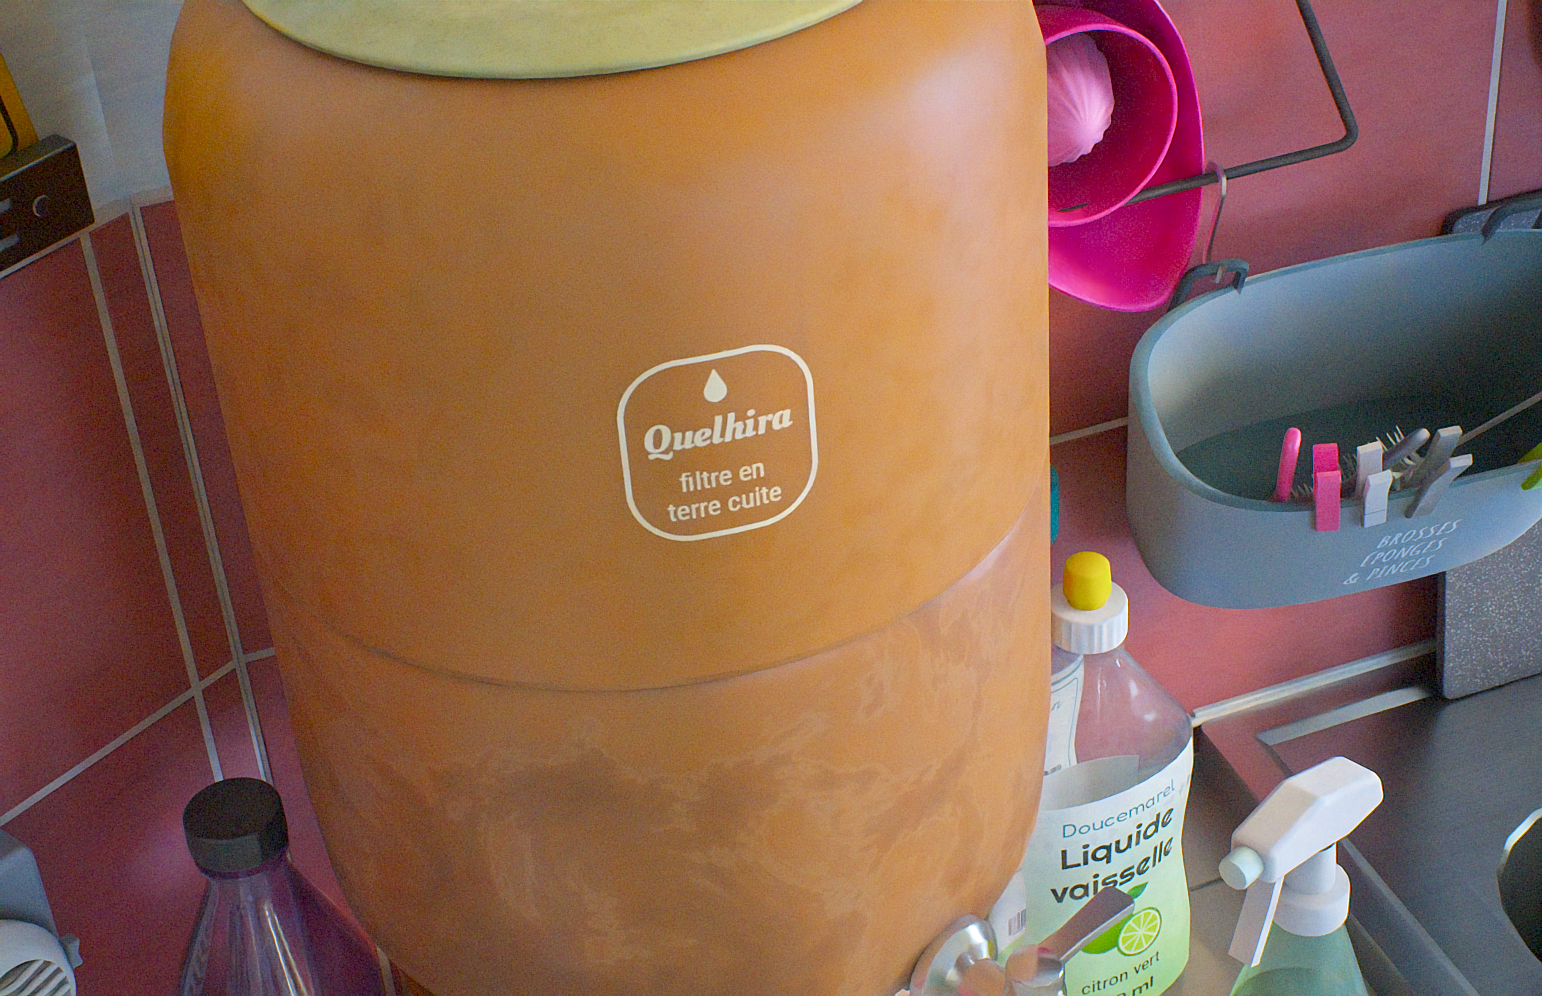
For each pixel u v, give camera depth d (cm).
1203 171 116.7
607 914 91.1
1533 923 138.8
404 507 82.8
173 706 116.1
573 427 79.3
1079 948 95.1
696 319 77.6
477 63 76.2
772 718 86.8
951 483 86.2
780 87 76.9
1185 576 124.4
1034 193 86.2
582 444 79.7
